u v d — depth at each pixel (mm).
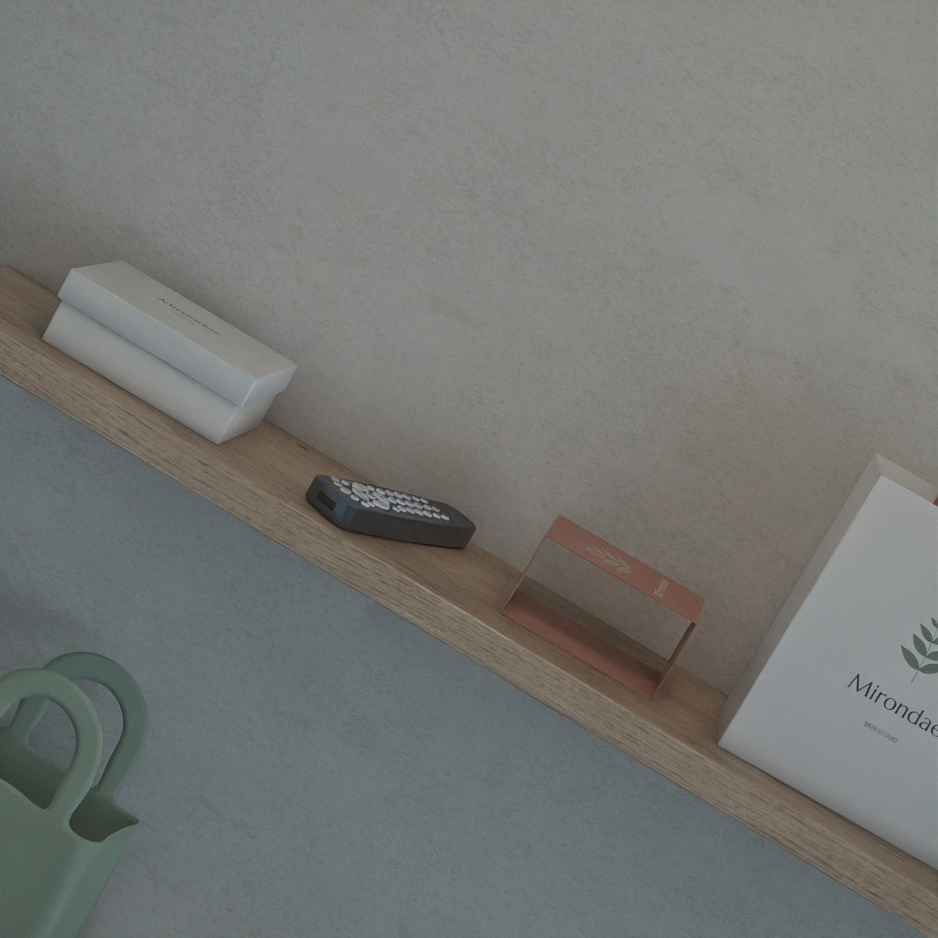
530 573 2176
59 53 2201
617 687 2008
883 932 2154
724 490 2136
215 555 2228
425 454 2181
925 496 2043
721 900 2178
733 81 2095
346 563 1996
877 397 2103
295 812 2241
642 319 2132
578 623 2120
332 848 2239
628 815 2184
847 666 1982
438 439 2177
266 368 2083
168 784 2261
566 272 2140
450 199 2151
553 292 2144
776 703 1992
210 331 2100
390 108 2152
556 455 2160
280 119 2171
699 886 2180
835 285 2099
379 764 2221
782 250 2104
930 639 1971
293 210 2178
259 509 2004
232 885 2260
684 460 2139
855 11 2070
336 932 2247
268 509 2003
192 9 2174
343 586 2209
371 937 2241
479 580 2084
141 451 2017
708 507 2140
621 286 2132
